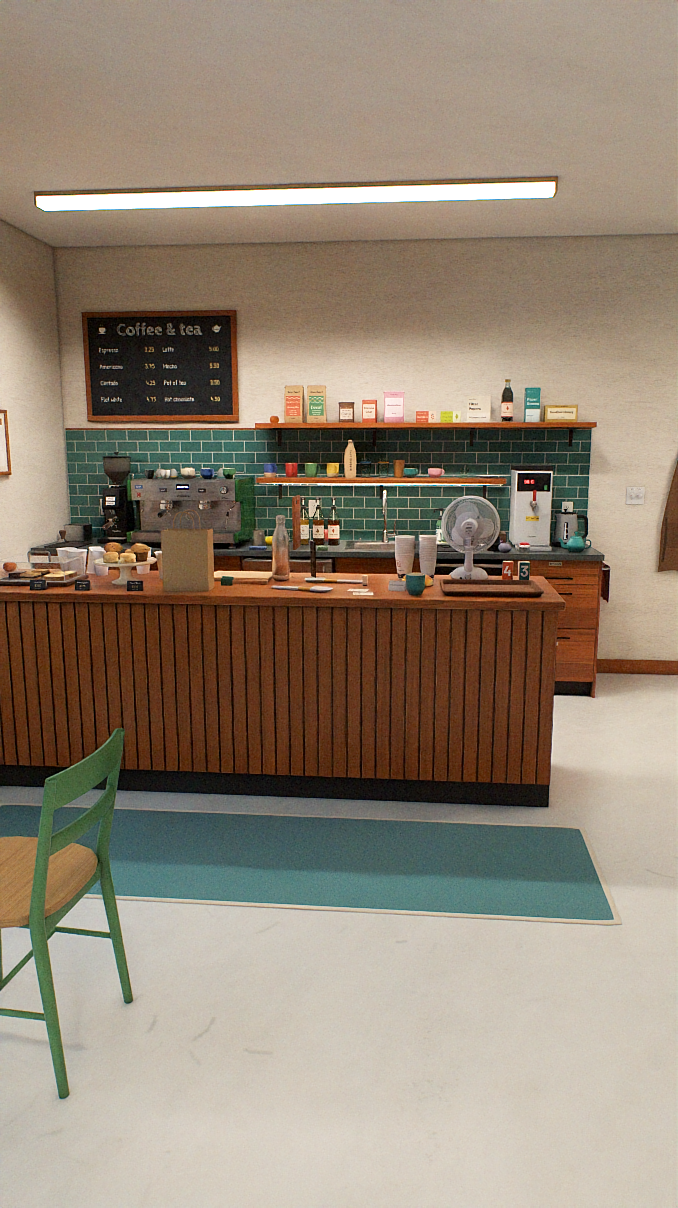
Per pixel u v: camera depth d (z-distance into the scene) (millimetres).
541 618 3400
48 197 4325
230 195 4239
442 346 5419
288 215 4768
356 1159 1804
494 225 4979
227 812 3509
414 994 2349
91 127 3460
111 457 5478
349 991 2362
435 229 5072
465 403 5471
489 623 3422
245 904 2802
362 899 2835
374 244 5345
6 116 3346
